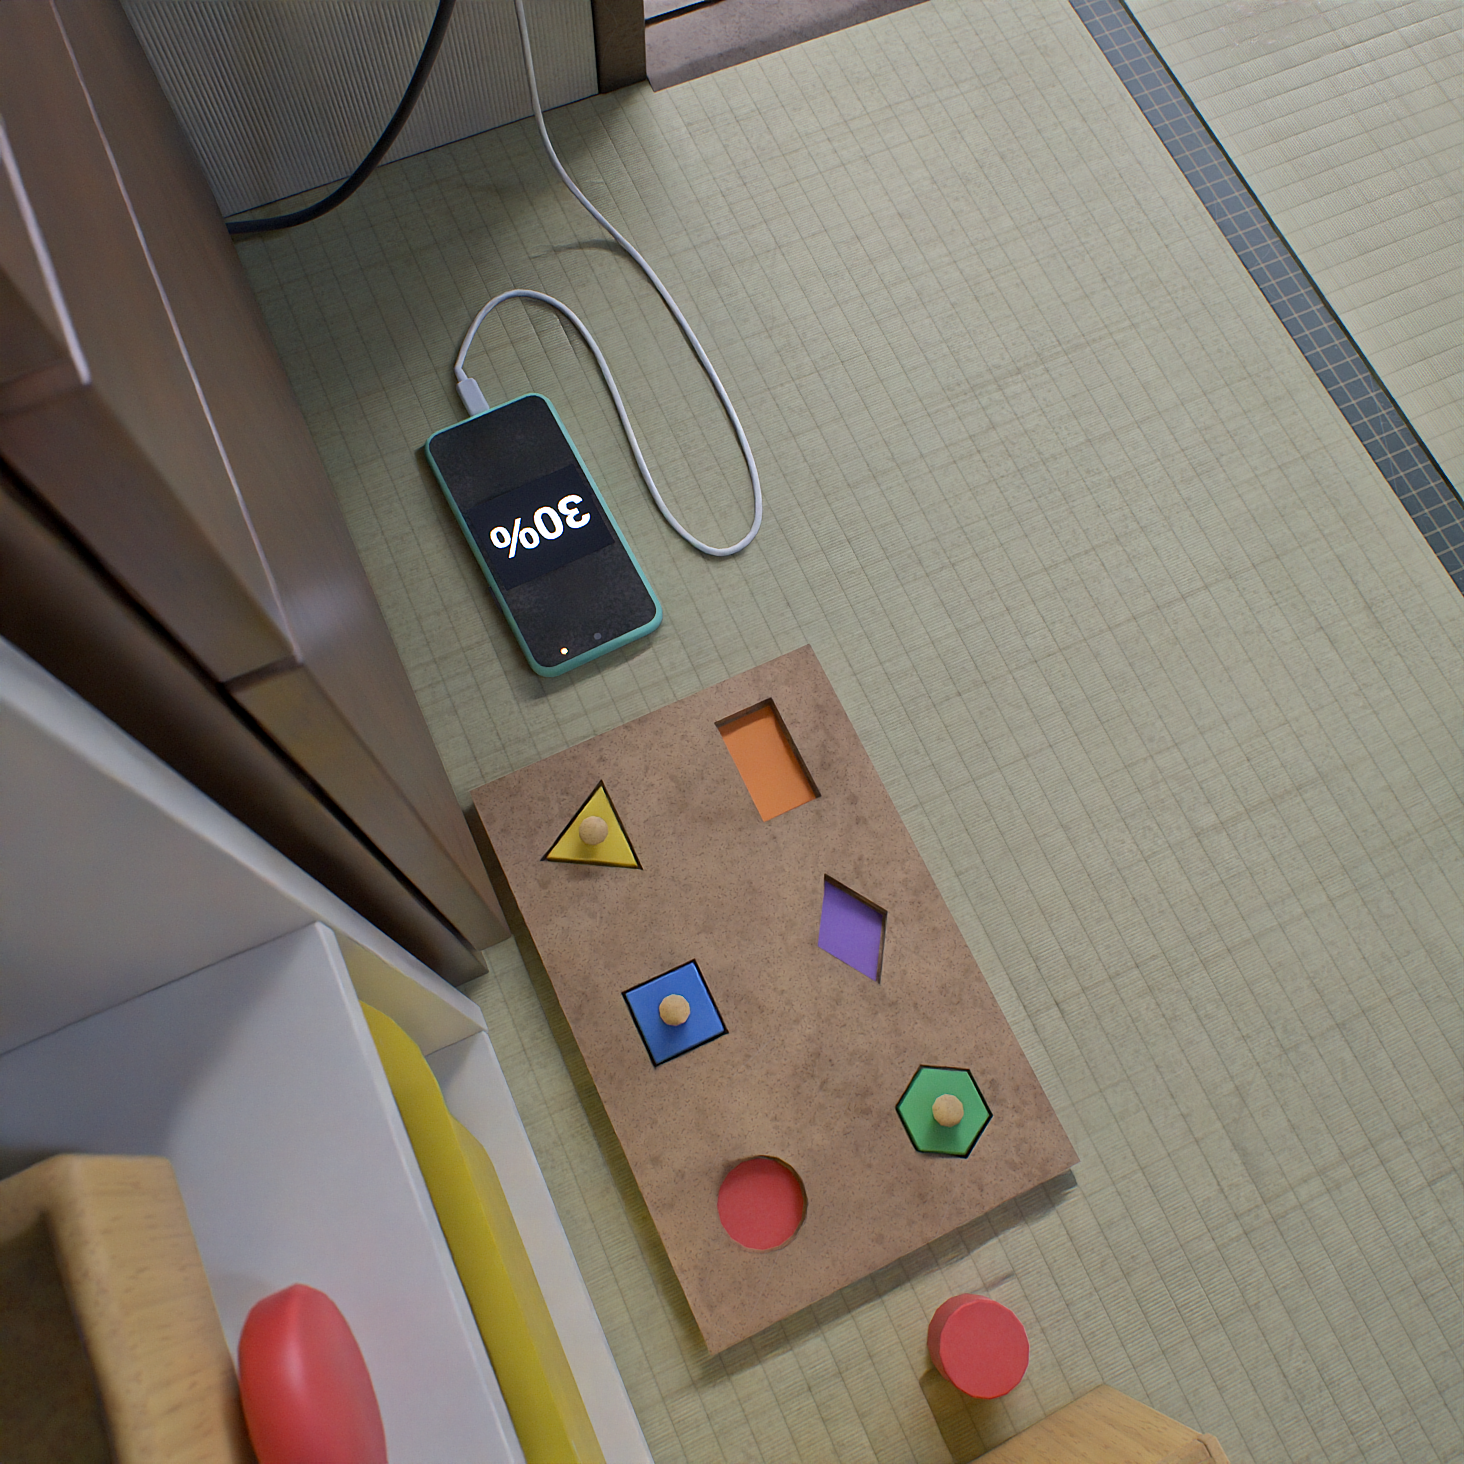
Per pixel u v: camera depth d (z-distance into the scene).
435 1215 0.330
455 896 0.485
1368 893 0.662
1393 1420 0.588
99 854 0.243
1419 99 0.819
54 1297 0.282
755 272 0.763
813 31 0.817
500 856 0.640
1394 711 0.692
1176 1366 0.591
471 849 0.559
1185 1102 0.627
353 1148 0.322
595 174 0.780
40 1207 0.249
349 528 0.704
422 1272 0.314
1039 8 0.831
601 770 0.655
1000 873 0.658
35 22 0.269
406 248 0.759
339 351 0.737
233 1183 0.319
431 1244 0.316
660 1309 0.591
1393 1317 0.601
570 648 0.677
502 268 0.757
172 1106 0.323
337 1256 0.314
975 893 0.655
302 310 0.744
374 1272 0.314
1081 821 0.668
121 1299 0.246
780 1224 0.599
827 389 0.740
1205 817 0.671
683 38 0.808
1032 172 0.791
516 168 0.779
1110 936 0.650
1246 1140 0.623
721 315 0.753
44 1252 0.284
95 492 0.193
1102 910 0.654
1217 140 0.805
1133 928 0.652
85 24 0.377
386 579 0.695
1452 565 0.720
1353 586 0.714
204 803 0.268
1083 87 0.813
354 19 0.682
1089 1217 0.610
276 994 0.333
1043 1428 0.568
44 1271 0.283
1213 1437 0.467
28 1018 0.311
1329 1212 0.614
